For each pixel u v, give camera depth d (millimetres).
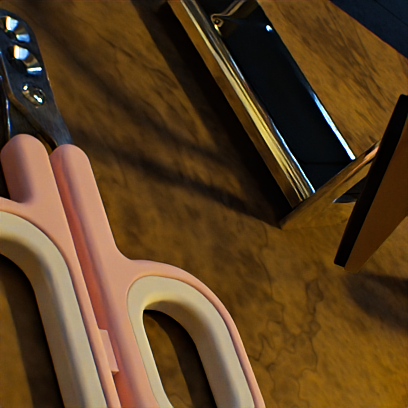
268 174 313
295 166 298
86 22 292
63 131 244
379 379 289
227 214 284
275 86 320
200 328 237
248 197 297
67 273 213
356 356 287
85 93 271
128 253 244
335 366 277
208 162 293
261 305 270
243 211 291
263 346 260
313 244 307
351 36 433
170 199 269
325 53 402
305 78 339
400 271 337
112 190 254
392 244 344
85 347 204
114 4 309
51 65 268
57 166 235
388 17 3484
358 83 407
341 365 279
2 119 241
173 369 231
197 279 243
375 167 156
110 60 289
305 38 397
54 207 222
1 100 241
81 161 238
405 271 339
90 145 259
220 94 322
